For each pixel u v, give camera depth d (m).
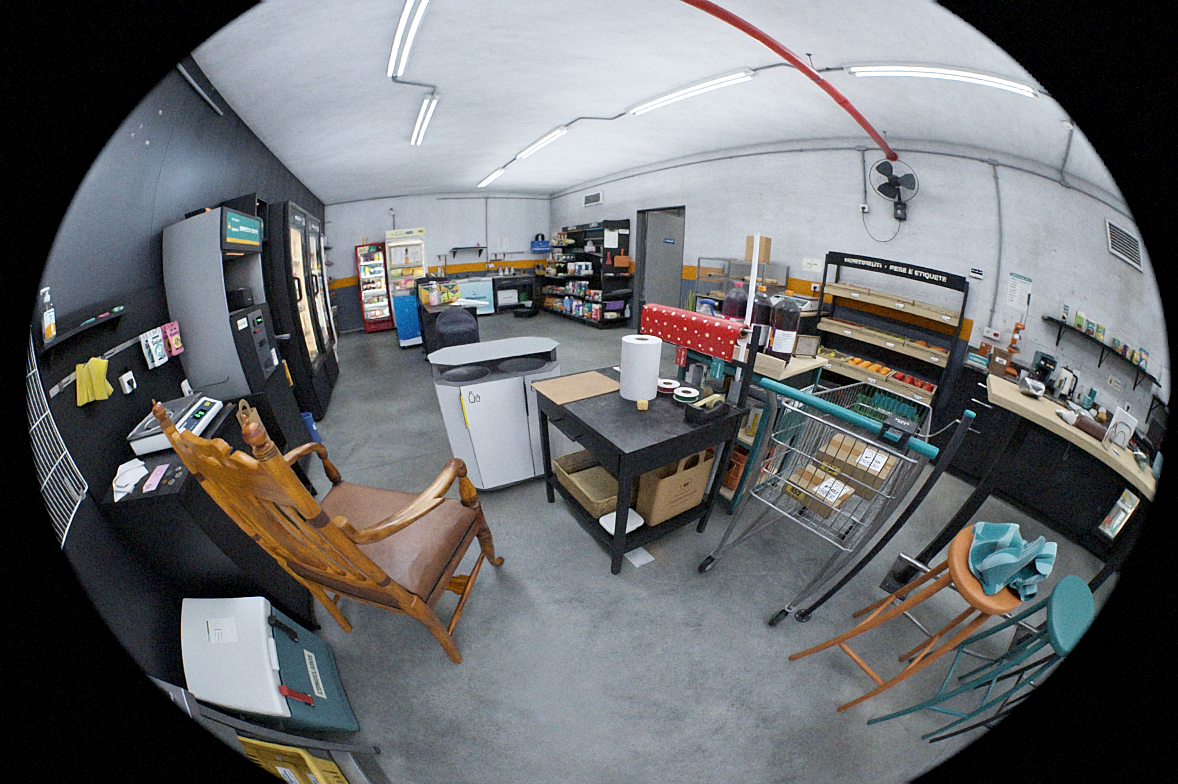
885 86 0.760
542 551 1.303
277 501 0.372
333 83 0.867
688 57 1.097
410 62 0.934
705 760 0.348
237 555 0.517
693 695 0.633
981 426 1.316
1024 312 1.121
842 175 2.026
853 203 2.079
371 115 1.540
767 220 2.876
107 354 0.289
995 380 0.654
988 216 1.106
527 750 0.411
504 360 1.659
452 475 0.807
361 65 0.786
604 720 0.553
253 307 1.196
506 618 0.956
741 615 0.949
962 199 1.234
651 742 0.454
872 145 1.628
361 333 5.263
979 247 1.298
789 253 2.821
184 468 0.443
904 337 2.101
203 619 0.277
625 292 4.941
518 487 1.717
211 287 0.829
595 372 1.405
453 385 1.344
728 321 1.054
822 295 2.418
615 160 3.735
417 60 0.932
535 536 1.387
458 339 2.253
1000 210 0.975
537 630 0.916
